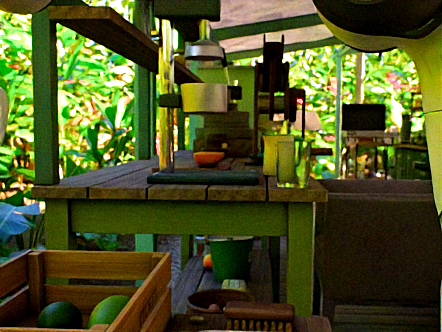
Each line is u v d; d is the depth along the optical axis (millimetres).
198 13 1175
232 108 2327
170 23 1199
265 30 6151
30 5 603
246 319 957
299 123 9334
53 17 1076
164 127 1215
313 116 8941
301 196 1065
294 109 1749
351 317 2830
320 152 1796
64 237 1122
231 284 2261
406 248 2128
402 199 2120
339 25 439
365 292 2161
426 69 465
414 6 404
